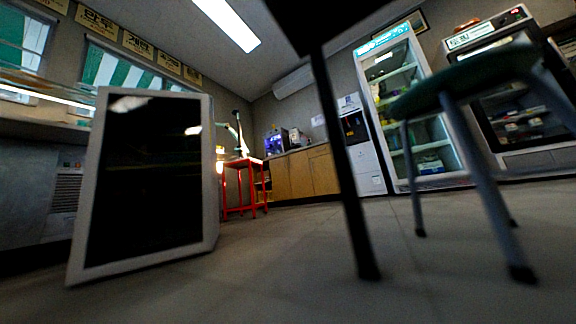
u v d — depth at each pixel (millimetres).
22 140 993
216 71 3010
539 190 940
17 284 687
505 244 291
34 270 891
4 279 800
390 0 462
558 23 1500
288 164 2606
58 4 1604
